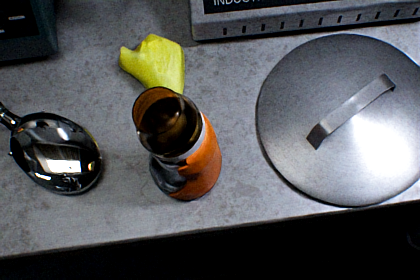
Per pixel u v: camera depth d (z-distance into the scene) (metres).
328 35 0.844
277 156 0.805
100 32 0.856
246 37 0.853
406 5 0.807
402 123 0.806
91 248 0.795
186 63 0.845
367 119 0.805
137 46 0.851
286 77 0.827
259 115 0.819
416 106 0.814
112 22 0.860
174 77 0.807
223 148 0.817
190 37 0.853
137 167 0.812
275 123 0.813
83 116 0.829
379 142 0.799
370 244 1.448
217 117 0.827
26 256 0.791
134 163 0.814
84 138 0.794
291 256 1.443
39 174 0.785
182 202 0.801
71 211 0.800
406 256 1.563
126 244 0.800
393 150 0.798
